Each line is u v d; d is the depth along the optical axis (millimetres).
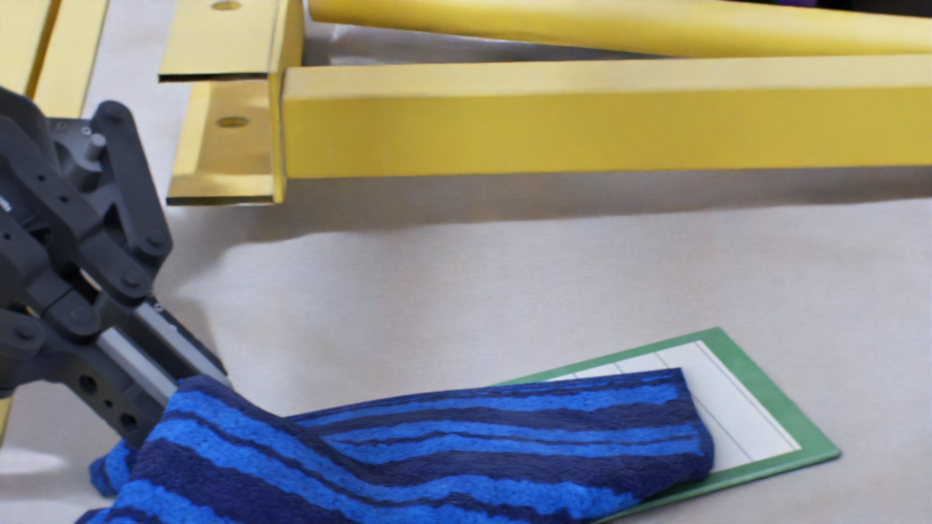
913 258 870
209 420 730
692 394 801
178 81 880
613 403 793
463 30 1003
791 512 750
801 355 822
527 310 857
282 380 830
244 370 837
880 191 911
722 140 887
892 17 954
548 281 873
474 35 1005
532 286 871
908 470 764
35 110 798
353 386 824
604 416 786
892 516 745
